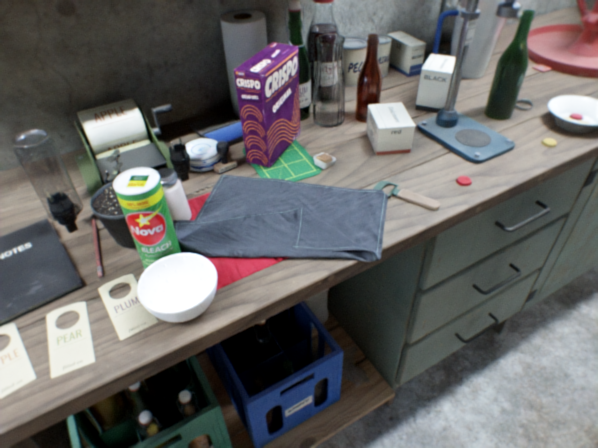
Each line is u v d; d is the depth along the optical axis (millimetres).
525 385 1498
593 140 1037
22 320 702
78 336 676
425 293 1062
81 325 691
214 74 1157
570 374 1523
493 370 1541
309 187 932
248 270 765
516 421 1410
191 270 739
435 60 1130
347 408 1333
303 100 1108
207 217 870
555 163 974
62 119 1030
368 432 1397
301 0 1165
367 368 1427
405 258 1047
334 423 1301
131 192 645
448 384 1508
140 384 1051
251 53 1050
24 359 649
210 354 1394
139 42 1020
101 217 748
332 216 862
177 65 1095
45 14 901
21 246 810
